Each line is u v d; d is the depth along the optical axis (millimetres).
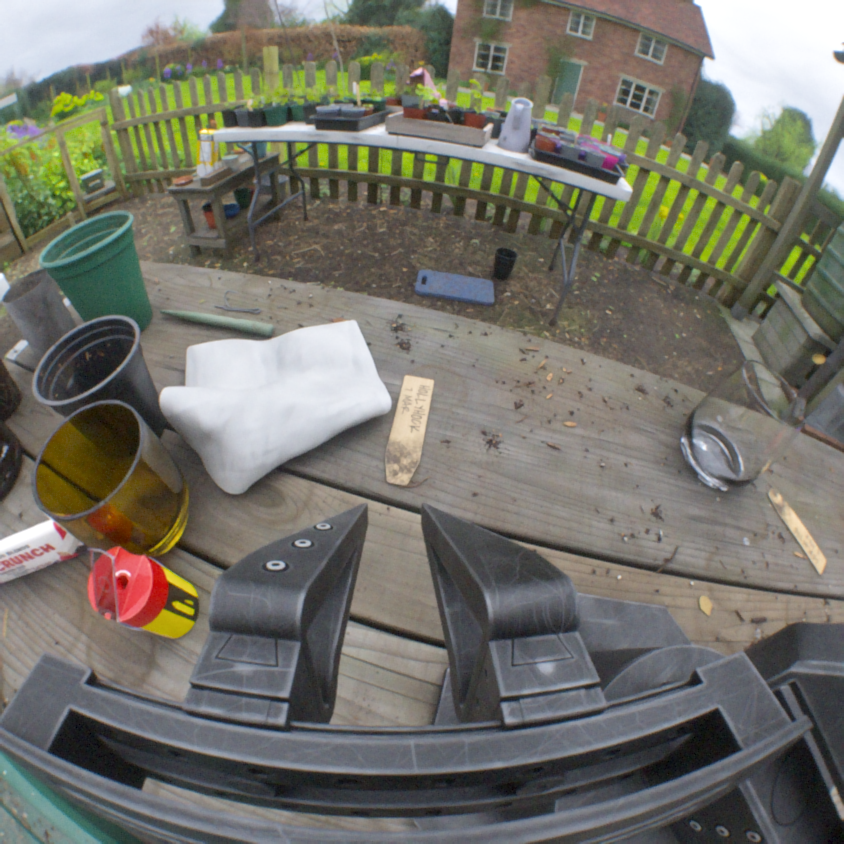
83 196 2441
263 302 380
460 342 361
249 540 227
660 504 265
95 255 247
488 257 2115
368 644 196
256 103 1193
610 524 253
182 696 162
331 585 87
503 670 58
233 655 58
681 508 263
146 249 2023
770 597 213
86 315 286
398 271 1921
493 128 1295
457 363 342
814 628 62
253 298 384
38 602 173
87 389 242
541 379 339
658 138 1620
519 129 1134
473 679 73
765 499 272
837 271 1198
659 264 2456
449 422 299
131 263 293
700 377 1641
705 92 9534
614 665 134
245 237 2107
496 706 55
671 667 122
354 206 2468
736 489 278
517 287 1933
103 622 178
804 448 320
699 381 1621
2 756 75
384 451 278
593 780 53
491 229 2391
